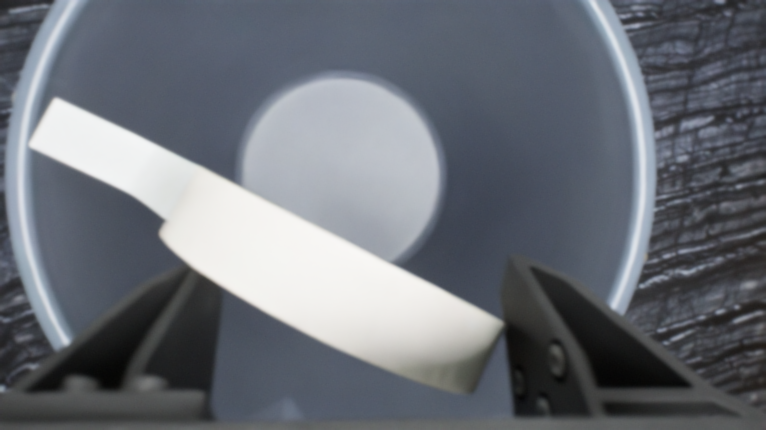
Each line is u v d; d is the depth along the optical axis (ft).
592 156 0.994
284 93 1.699
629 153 0.897
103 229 1.019
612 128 0.925
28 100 0.819
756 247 1.852
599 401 0.268
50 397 0.202
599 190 0.978
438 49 1.366
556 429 0.182
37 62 0.815
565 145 1.081
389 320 0.313
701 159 1.817
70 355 0.326
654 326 1.854
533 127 1.193
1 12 1.657
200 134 1.439
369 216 1.749
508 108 1.273
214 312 0.410
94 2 0.836
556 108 1.077
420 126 1.736
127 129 1.090
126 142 0.565
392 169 1.741
